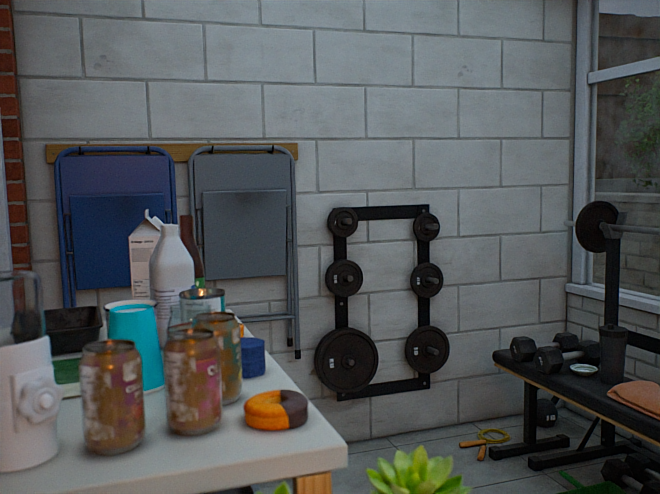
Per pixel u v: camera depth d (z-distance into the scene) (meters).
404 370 2.901
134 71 2.406
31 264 2.361
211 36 2.483
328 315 2.756
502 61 2.905
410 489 0.549
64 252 2.340
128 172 2.381
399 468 0.580
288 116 2.612
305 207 2.675
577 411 3.122
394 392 2.891
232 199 2.492
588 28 2.950
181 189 2.505
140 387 0.698
